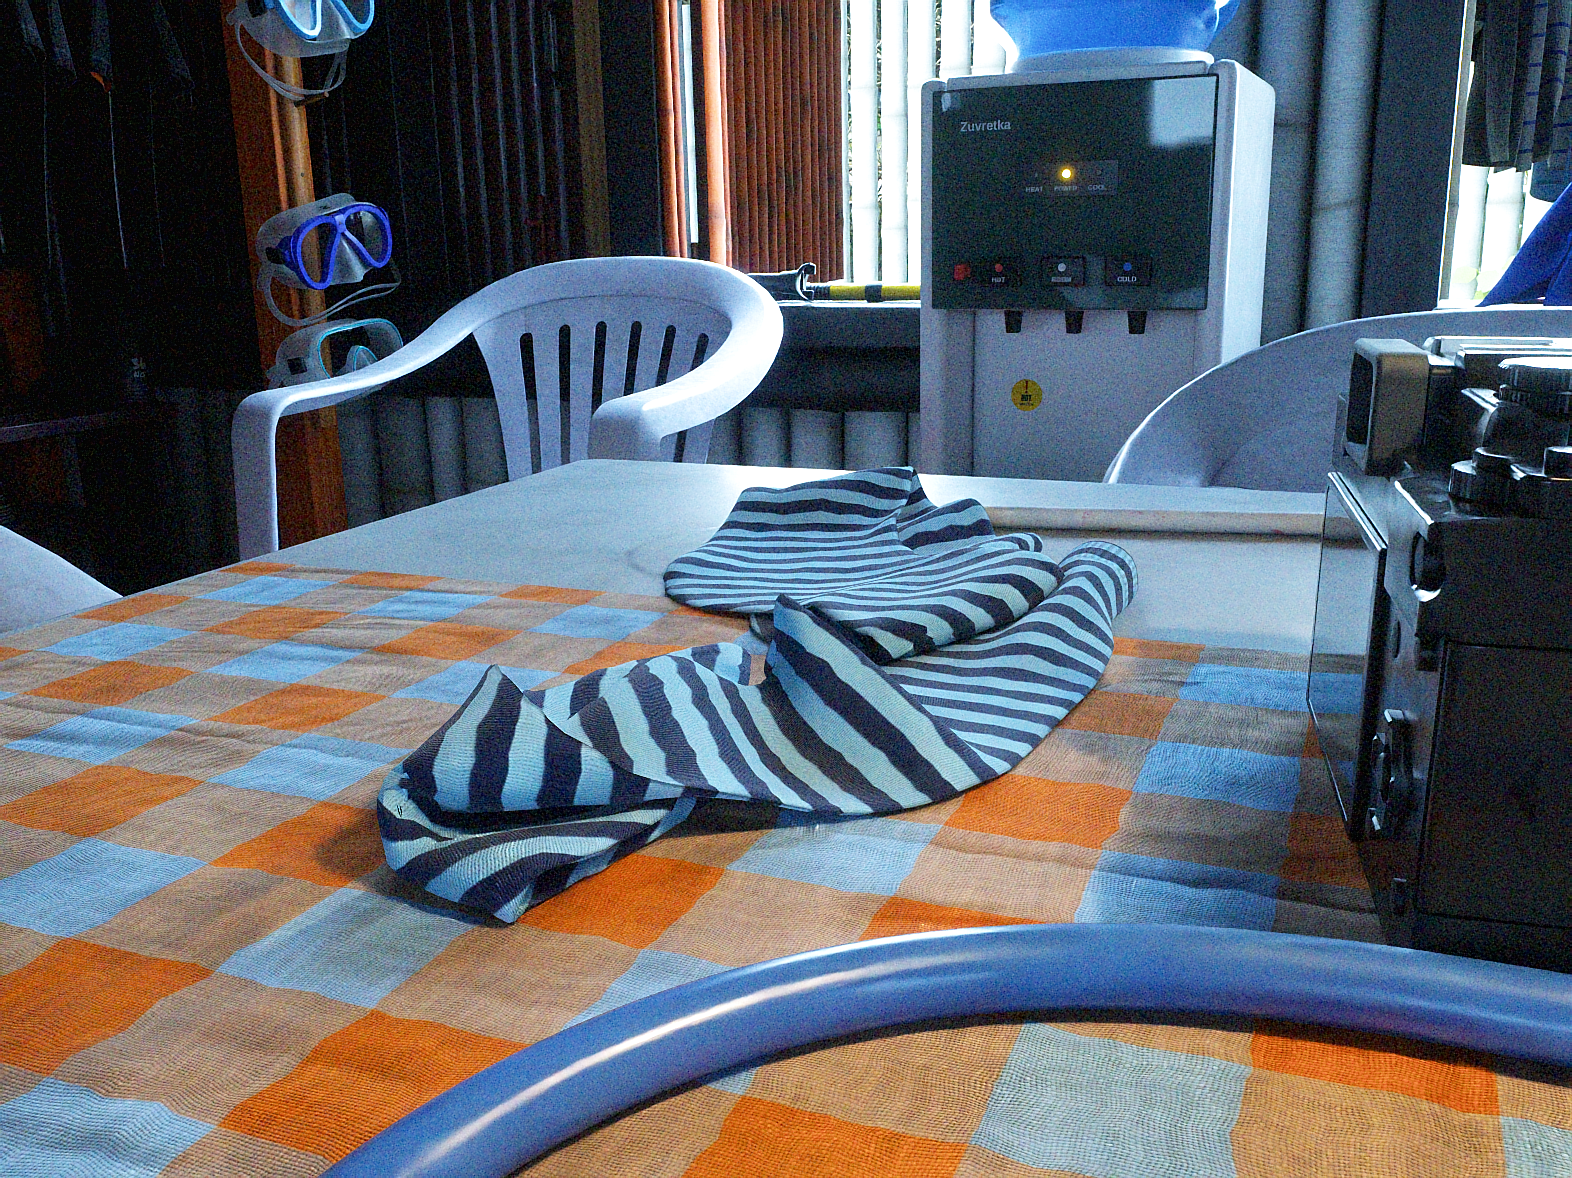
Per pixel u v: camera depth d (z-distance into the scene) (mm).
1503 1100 183
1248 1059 193
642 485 647
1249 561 478
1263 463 894
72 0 1881
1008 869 250
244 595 458
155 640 409
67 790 297
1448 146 1623
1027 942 201
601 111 2176
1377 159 1657
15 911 243
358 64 2223
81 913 242
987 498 598
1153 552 494
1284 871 248
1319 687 303
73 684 369
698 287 1986
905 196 4156
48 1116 185
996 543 442
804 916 235
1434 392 238
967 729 314
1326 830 265
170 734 328
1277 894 239
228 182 2466
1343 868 249
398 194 2250
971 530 500
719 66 2113
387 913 239
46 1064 197
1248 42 1703
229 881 253
